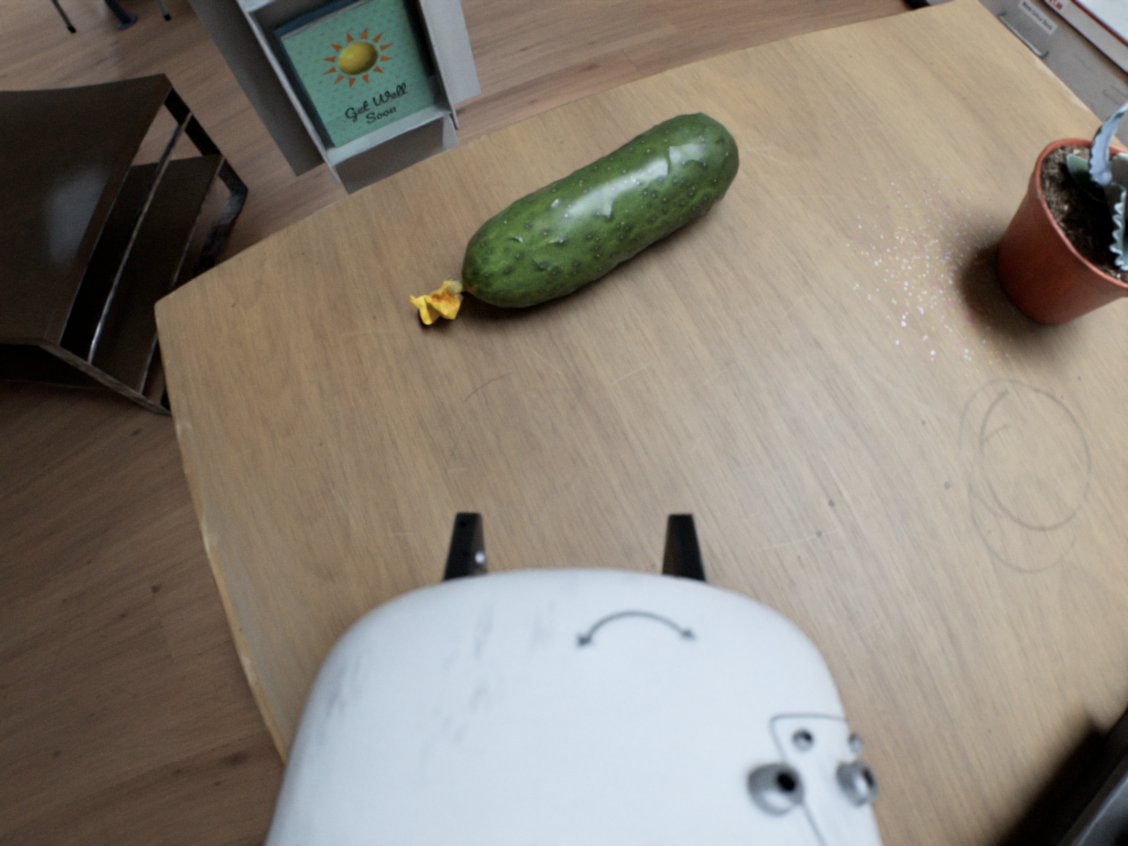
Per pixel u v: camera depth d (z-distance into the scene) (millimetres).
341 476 279
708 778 54
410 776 55
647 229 273
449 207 318
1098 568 244
